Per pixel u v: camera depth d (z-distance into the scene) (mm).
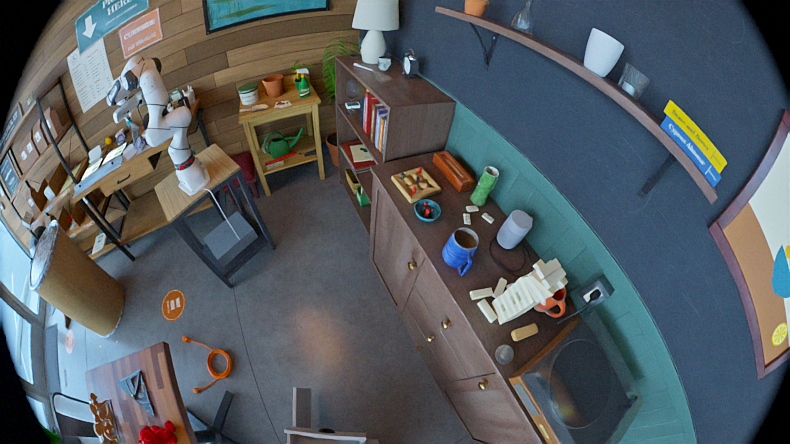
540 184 789
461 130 1079
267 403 1099
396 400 1238
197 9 824
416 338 1312
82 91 505
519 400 576
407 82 1091
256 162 1685
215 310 1359
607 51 321
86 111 639
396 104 926
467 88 942
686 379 318
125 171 915
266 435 976
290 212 1924
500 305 711
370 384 1278
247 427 975
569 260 766
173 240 1586
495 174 925
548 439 468
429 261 832
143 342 1049
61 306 454
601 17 352
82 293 675
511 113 800
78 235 1095
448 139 1188
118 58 630
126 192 1377
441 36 930
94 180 753
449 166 1066
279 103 1501
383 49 1164
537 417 505
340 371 1300
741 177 163
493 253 878
